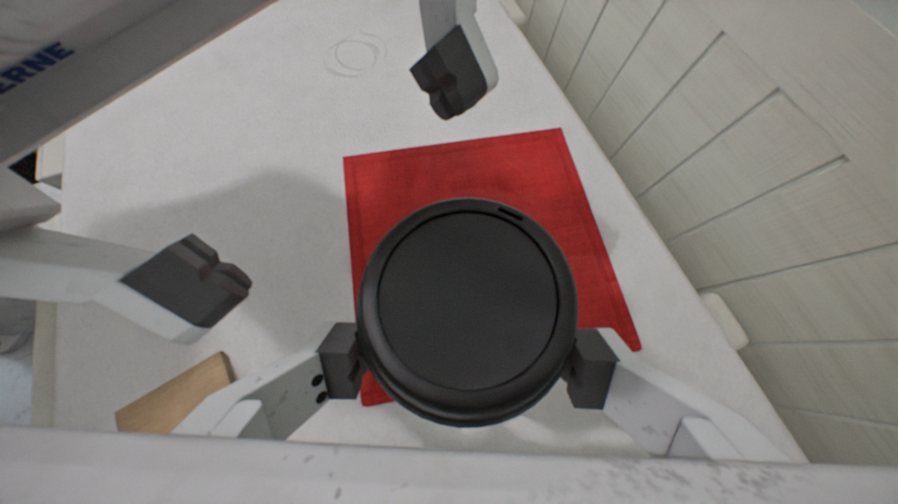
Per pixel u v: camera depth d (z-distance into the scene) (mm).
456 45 71
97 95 58
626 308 228
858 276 193
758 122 215
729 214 257
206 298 58
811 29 176
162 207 249
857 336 204
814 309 222
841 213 191
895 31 151
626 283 237
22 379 378
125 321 218
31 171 1039
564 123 290
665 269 242
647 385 67
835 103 177
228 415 58
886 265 180
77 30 51
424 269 78
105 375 205
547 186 263
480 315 73
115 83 58
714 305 249
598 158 278
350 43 320
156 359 209
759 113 213
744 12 201
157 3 57
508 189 261
